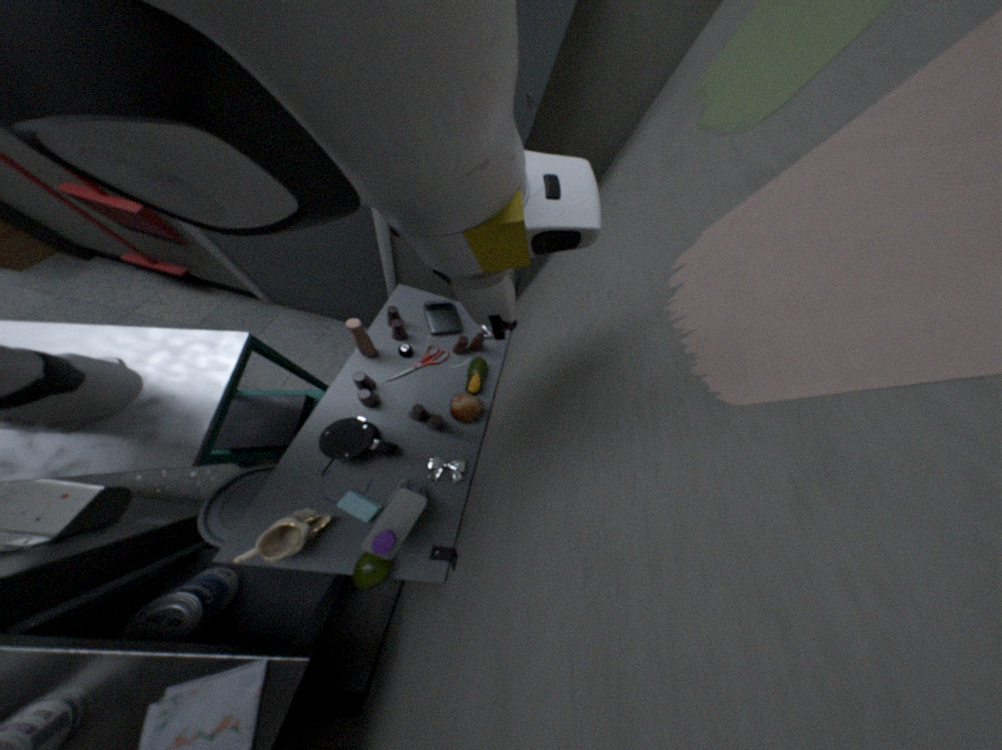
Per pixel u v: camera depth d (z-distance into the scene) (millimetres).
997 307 87
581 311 414
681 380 192
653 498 177
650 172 370
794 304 142
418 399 711
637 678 145
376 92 66
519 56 390
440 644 442
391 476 606
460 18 60
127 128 68
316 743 791
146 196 96
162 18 54
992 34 111
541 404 424
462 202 111
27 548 584
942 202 107
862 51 159
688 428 173
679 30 388
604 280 377
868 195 130
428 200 107
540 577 259
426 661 475
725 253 197
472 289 195
